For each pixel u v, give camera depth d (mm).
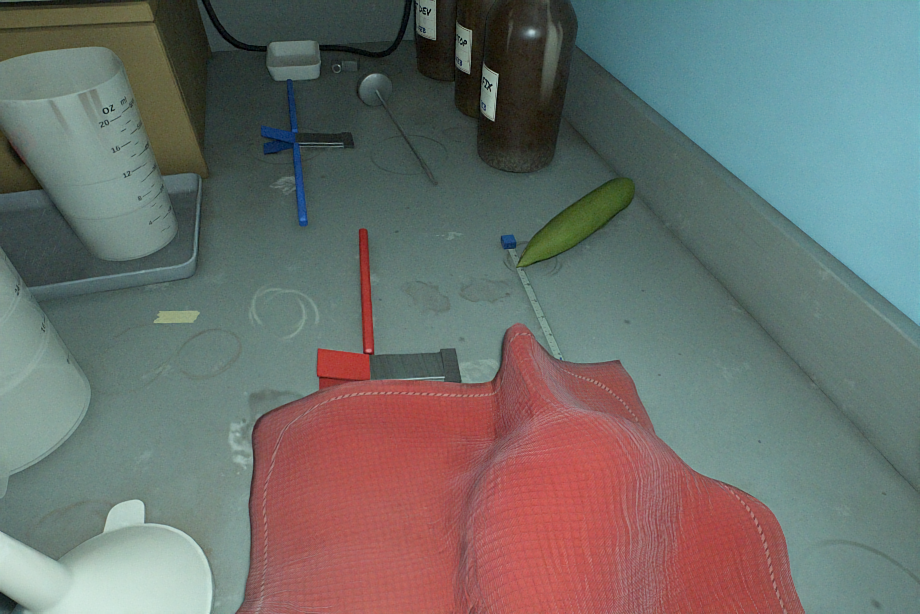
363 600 246
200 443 340
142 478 322
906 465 342
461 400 350
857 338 358
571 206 494
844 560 306
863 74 341
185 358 388
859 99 346
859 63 342
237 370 382
